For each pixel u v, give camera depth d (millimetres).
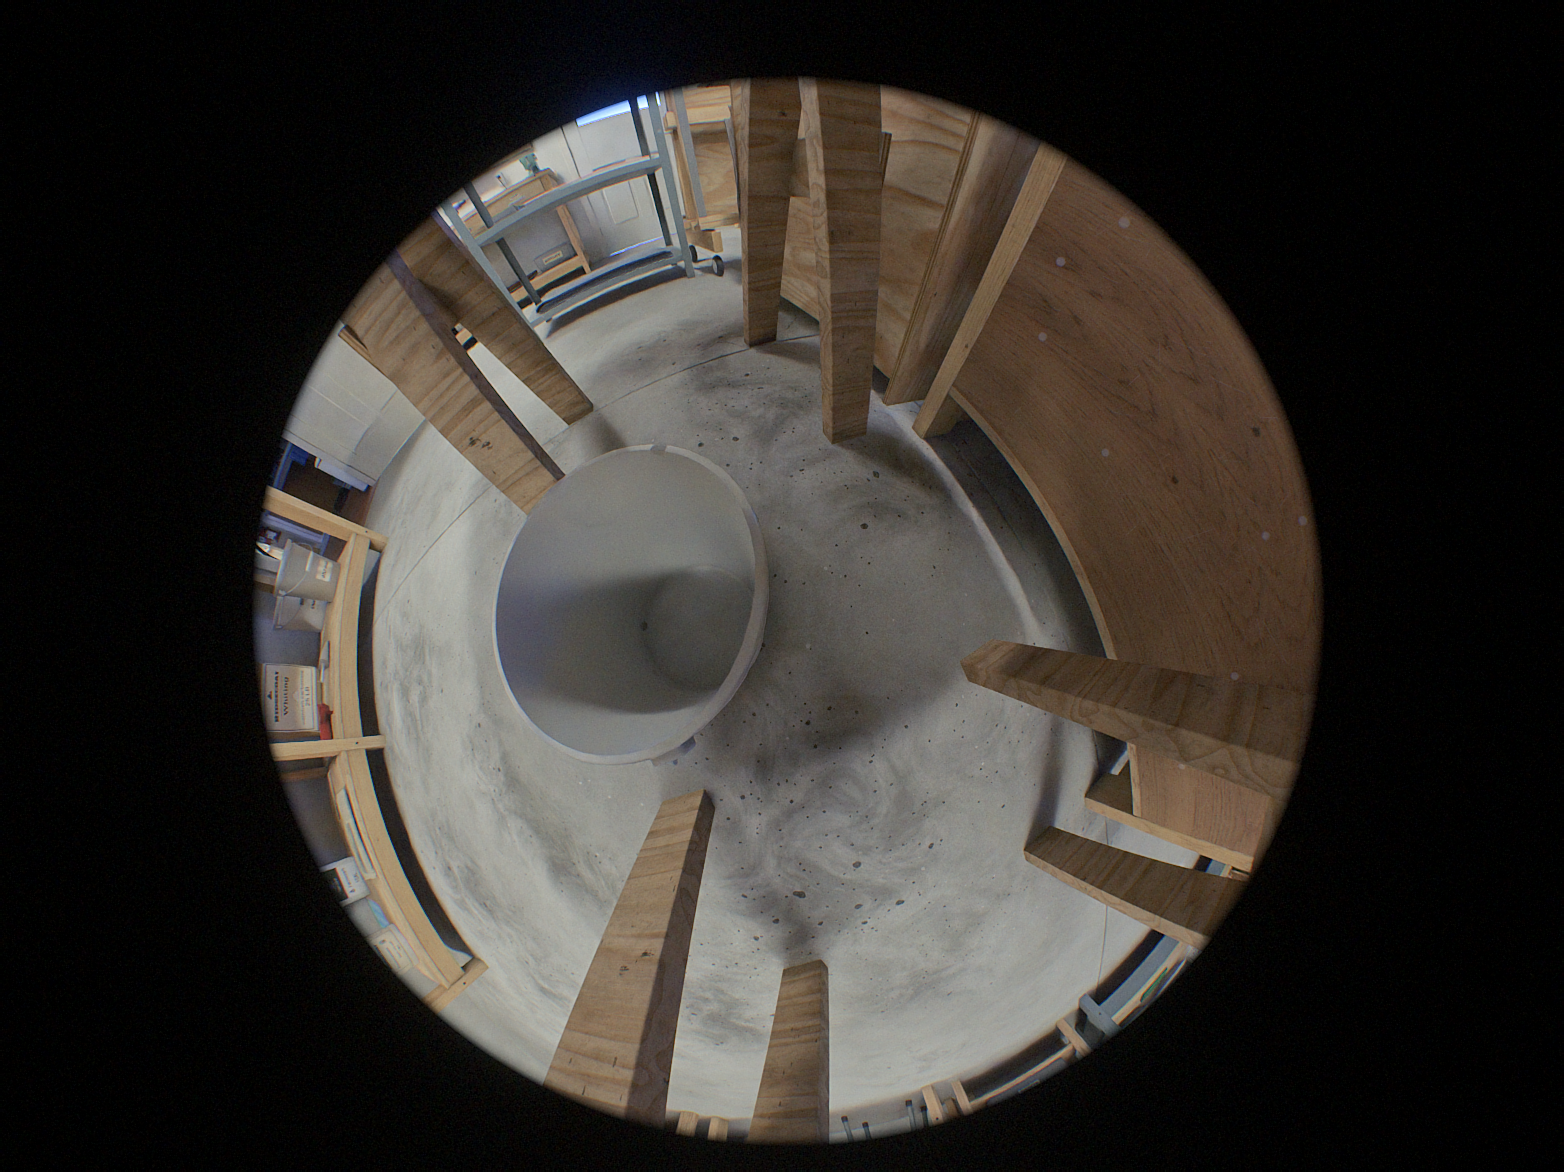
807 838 330
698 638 379
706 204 445
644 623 379
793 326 550
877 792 343
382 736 305
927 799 338
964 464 450
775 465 443
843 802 341
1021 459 288
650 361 527
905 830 329
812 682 376
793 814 338
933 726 361
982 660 343
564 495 182
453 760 329
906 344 332
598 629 282
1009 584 402
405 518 474
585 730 164
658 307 616
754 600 152
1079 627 386
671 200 323
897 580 403
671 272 727
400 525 469
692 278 683
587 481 187
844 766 352
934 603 396
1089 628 385
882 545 414
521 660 165
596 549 252
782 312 573
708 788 346
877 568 407
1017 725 356
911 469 444
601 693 230
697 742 359
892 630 389
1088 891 146
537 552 188
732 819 336
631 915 144
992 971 229
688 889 186
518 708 138
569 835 318
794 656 383
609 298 690
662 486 219
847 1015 223
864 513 425
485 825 304
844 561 409
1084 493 220
